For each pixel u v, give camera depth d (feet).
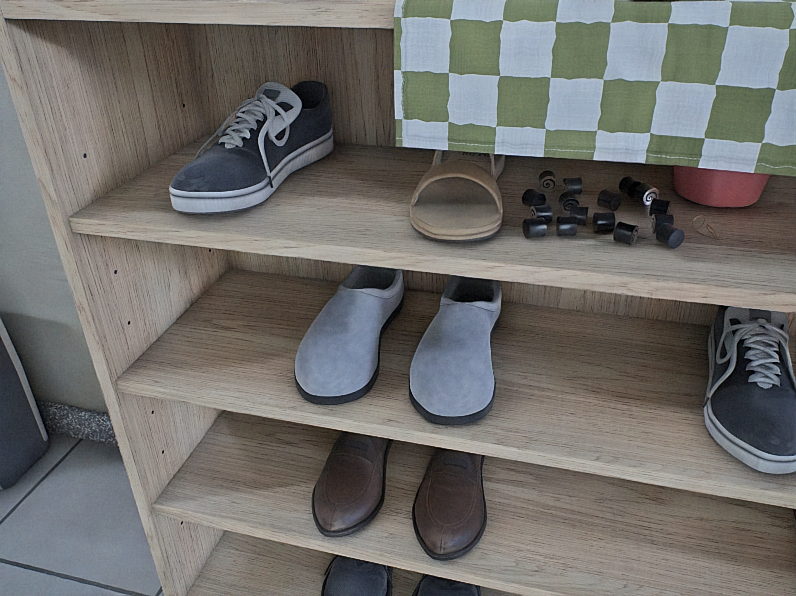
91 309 2.308
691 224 1.963
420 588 3.041
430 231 1.910
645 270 1.777
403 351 2.589
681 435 2.166
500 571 2.493
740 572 2.470
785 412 2.025
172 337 2.702
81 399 4.167
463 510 2.596
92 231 2.149
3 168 3.426
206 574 3.256
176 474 2.942
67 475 4.039
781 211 2.076
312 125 2.439
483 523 2.646
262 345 2.642
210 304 2.913
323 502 2.663
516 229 2.005
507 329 2.703
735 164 1.501
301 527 2.684
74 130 2.134
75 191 2.170
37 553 3.564
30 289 3.807
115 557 3.533
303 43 2.569
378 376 2.459
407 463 2.971
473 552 2.567
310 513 2.743
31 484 3.983
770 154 1.470
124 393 2.538
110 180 2.324
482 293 2.839
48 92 2.015
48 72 2.006
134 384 2.455
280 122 2.287
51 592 3.363
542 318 2.766
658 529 2.641
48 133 2.034
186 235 2.059
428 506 2.626
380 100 2.600
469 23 1.504
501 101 1.563
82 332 3.869
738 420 2.042
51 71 2.017
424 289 2.969
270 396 2.374
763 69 1.393
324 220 2.087
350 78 2.588
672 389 2.363
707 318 2.689
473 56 1.531
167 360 2.570
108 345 2.416
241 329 2.742
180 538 3.056
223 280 3.091
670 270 1.775
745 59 1.393
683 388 2.366
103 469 4.076
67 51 2.068
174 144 2.657
